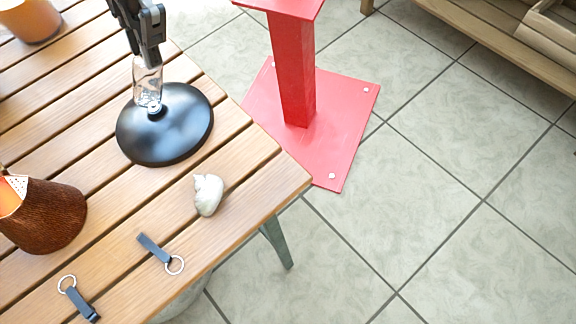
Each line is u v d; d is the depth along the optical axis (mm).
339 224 1241
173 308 1098
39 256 508
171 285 476
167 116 566
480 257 1155
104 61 678
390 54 1580
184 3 1837
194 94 600
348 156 1346
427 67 1532
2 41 725
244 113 598
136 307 466
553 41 1196
